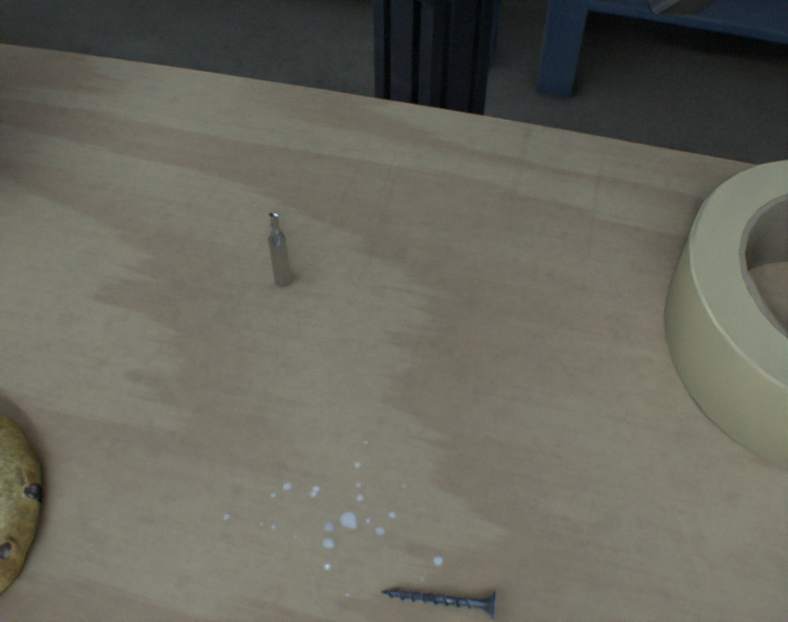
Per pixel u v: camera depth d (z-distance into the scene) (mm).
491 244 332
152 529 262
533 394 291
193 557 257
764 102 1726
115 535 261
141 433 282
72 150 366
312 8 1923
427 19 581
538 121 1684
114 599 248
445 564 255
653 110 1707
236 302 316
